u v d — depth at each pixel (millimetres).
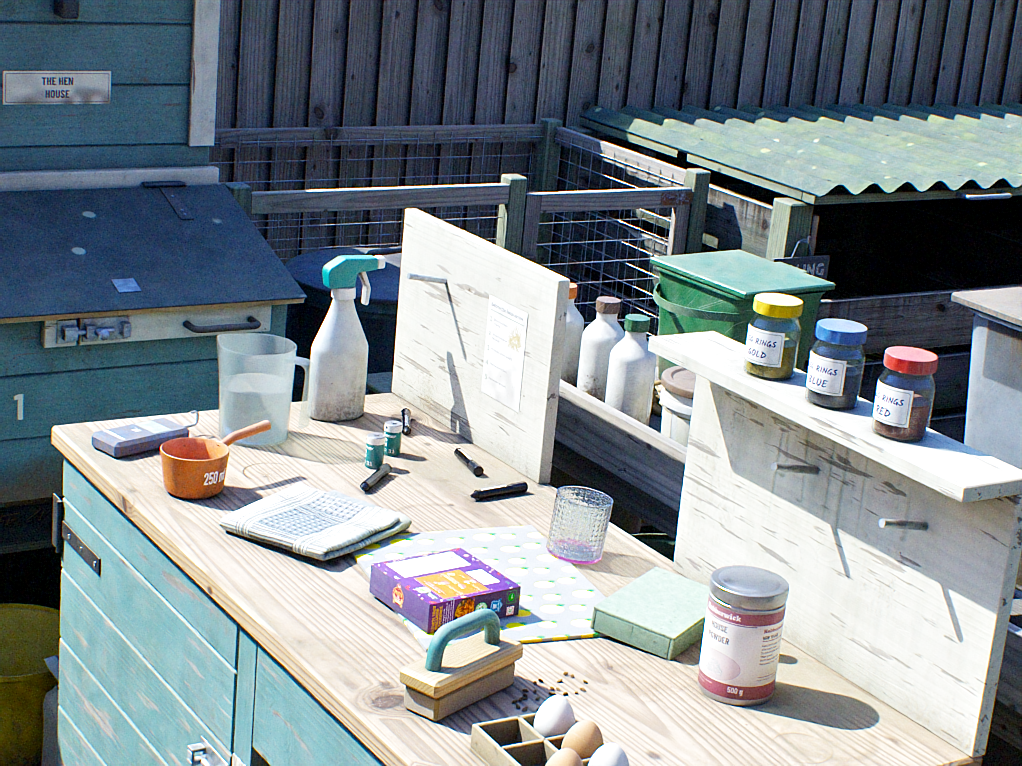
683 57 5452
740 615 2083
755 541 2324
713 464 2382
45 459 3268
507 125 5097
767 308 2182
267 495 2595
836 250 5840
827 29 5683
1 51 3395
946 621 2059
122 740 2673
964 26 5989
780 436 2268
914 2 5843
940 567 2060
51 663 3321
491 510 2617
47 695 3297
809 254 4515
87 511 2716
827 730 2077
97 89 3508
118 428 2727
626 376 2921
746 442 2323
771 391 2163
